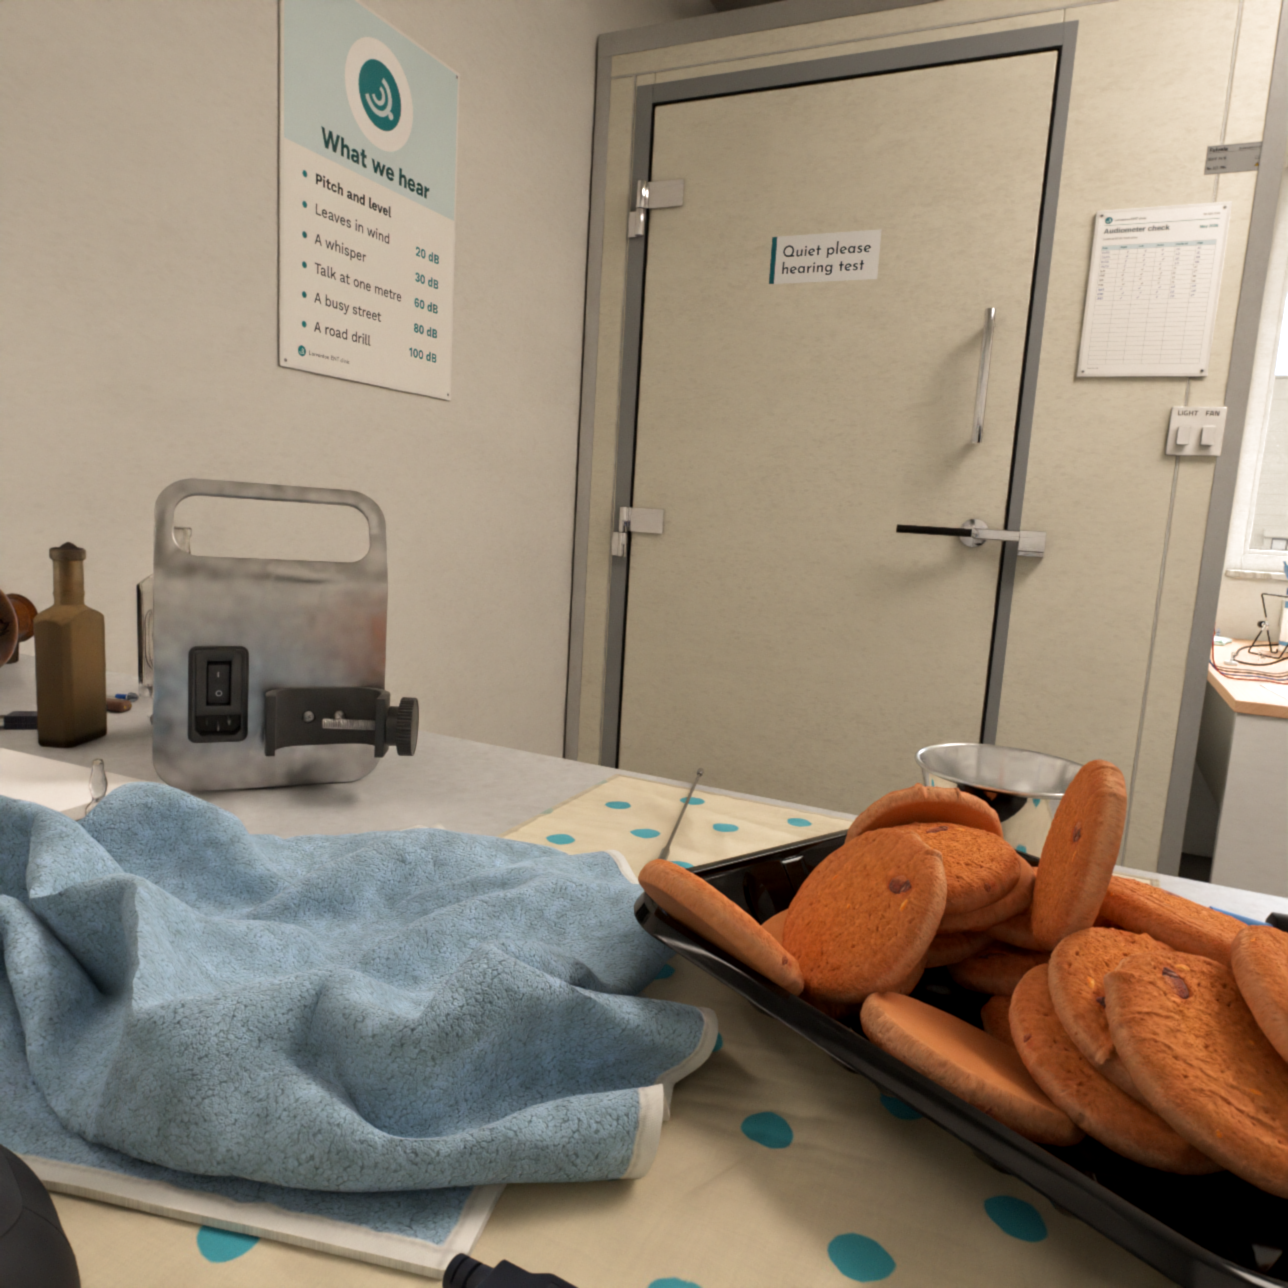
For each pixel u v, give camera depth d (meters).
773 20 1.992
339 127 1.494
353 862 0.363
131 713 0.654
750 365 2.096
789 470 2.083
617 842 0.458
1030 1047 0.238
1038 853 0.410
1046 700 1.904
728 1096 0.264
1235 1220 0.224
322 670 0.514
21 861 0.318
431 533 1.832
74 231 1.141
